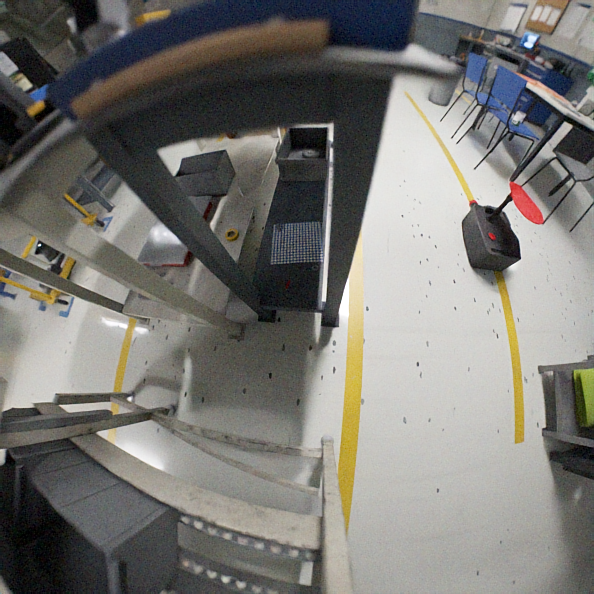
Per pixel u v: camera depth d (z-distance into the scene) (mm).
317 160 869
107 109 94
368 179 209
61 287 489
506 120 1001
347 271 434
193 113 141
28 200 126
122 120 131
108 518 169
